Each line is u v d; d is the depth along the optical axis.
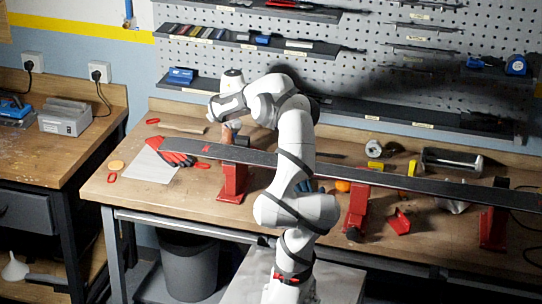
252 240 2.474
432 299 3.116
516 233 2.402
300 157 2.041
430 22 2.545
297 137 2.049
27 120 2.934
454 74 2.623
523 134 2.677
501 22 2.480
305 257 2.108
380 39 2.626
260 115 2.124
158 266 3.244
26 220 2.762
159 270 3.221
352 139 2.875
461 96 2.661
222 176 2.640
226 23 2.753
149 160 2.713
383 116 2.660
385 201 2.537
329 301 2.228
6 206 2.733
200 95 2.955
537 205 2.245
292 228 2.050
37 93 3.157
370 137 2.849
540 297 2.287
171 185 2.580
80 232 3.421
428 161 2.757
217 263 3.039
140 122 2.965
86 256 3.287
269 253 2.416
